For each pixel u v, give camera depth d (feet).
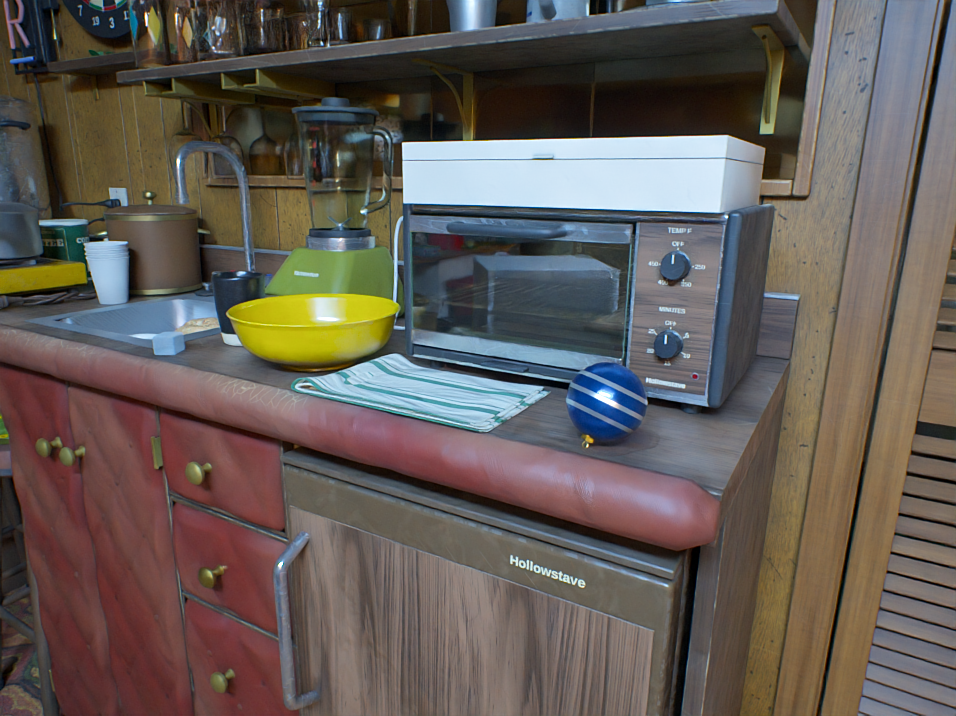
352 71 3.661
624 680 2.052
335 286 3.482
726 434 2.199
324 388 2.466
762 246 2.578
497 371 2.895
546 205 2.349
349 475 2.481
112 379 2.960
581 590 2.063
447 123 3.804
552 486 1.904
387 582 2.497
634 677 2.031
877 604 3.266
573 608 2.088
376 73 3.724
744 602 2.889
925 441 3.042
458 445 2.082
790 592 3.433
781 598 3.464
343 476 2.494
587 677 2.122
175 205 4.819
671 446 2.095
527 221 2.454
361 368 2.728
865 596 3.286
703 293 2.216
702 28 2.553
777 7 2.306
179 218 4.614
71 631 4.040
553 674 2.190
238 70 3.663
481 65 3.430
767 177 3.030
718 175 2.047
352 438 2.270
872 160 2.798
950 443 3.001
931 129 2.734
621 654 2.036
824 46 2.779
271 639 3.066
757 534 2.957
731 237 2.124
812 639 3.394
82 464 3.504
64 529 3.767
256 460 2.768
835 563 3.250
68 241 5.144
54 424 3.555
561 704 2.202
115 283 4.297
